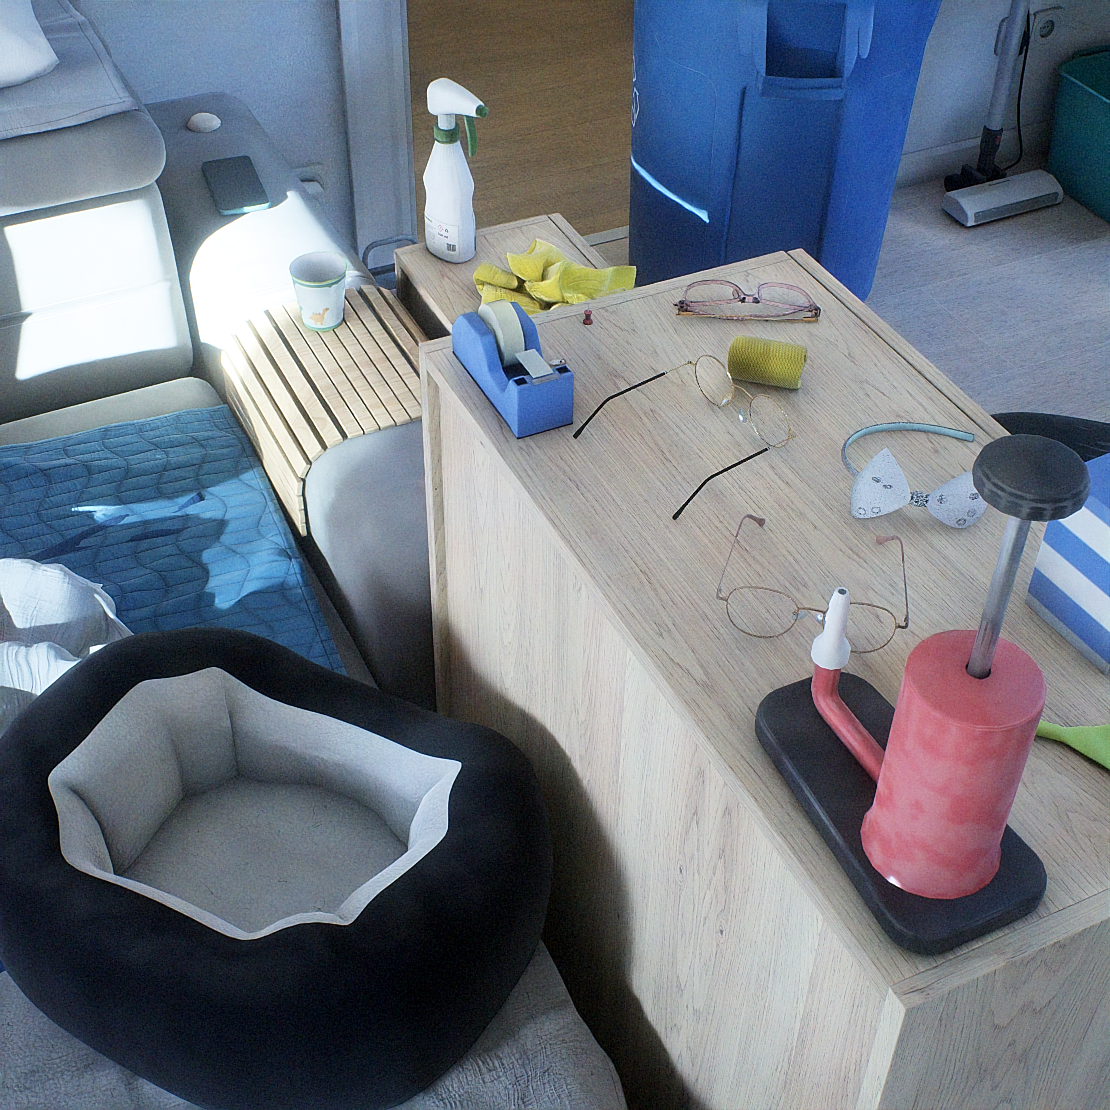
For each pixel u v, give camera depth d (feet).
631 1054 5.092
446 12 13.469
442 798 4.635
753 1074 4.153
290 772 5.150
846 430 4.578
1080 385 9.583
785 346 4.668
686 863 4.161
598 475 4.411
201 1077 4.234
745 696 3.798
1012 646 3.104
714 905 4.064
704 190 9.255
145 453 6.673
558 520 4.267
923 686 3.020
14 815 4.498
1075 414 9.366
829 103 8.766
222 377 7.227
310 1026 4.081
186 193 7.591
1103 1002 3.638
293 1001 4.080
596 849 4.820
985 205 10.877
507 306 4.598
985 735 2.961
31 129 6.360
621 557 4.160
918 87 10.884
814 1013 3.683
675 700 3.807
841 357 4.850
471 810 4.588
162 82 8.512
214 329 7.069
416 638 5.739
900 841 3.237
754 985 3.971
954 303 10.234
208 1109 4.403
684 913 4.281
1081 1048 3.763
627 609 4.015
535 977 4.823
